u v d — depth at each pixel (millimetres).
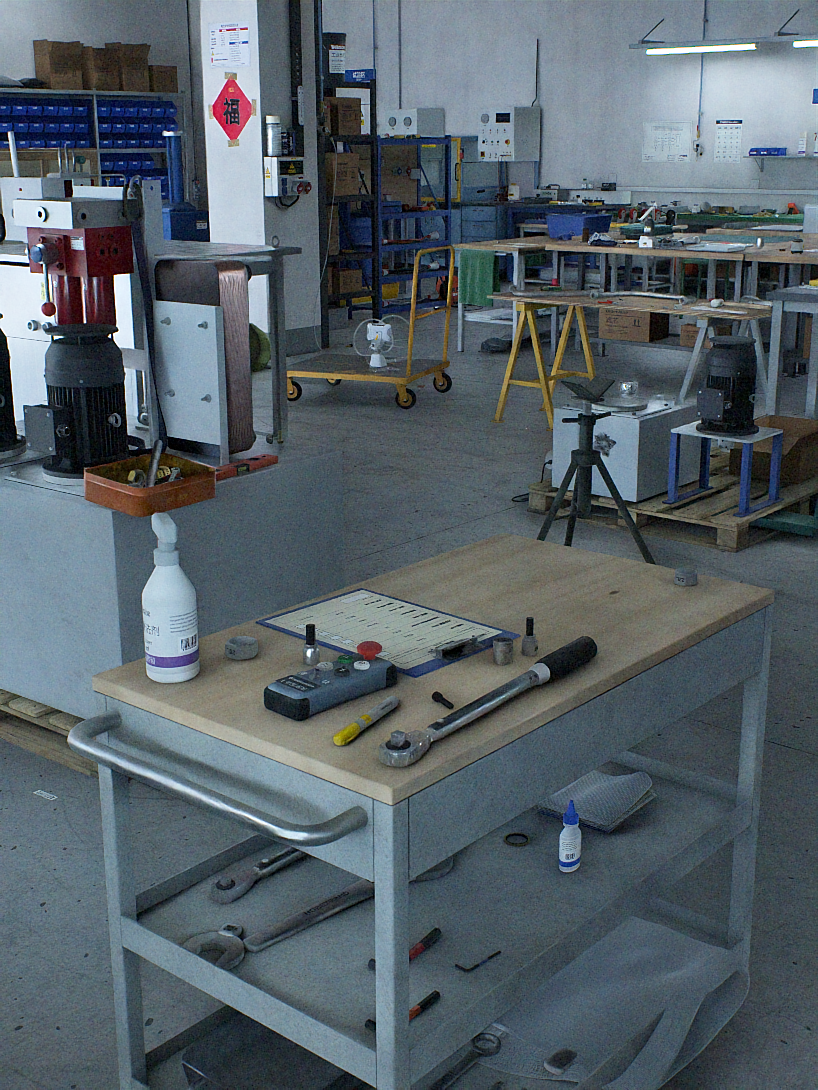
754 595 2260
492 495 6376
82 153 12503
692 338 9506
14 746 3764
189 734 1820
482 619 2154
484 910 2082
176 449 3987
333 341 11245
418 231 13081
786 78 13962
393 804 1602
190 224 11194
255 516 3787
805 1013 2605
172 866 3138
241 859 2232
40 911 2960
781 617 4740
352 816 1617
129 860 2013
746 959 2465
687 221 14125
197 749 1816
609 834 2306
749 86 14227
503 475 6753
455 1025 1783
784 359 9077
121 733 1920
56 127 17318
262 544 3828
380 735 1737
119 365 3605
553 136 15841
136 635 3512
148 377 4032
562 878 2170
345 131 11600
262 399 8756
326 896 2122
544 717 1817
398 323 12317
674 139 14882
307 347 10609
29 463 3887
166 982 2709
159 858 3174
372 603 2219
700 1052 2278
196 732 1809
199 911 2084
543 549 2518
